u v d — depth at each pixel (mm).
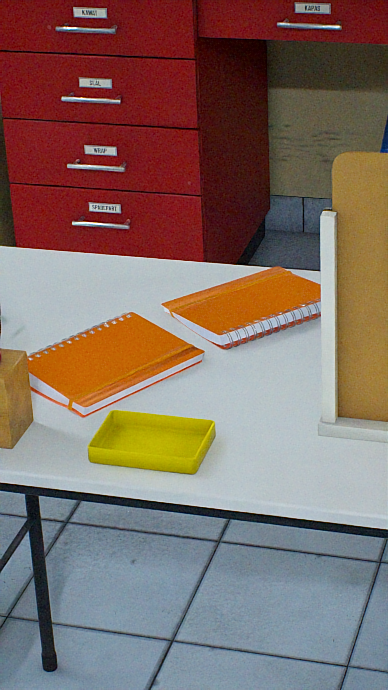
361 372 1821
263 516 1777
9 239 3764
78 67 3443
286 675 2583
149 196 3539
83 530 2981
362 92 3963
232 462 1807
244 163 3846
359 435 1835
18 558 2909
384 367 1810
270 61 3993
